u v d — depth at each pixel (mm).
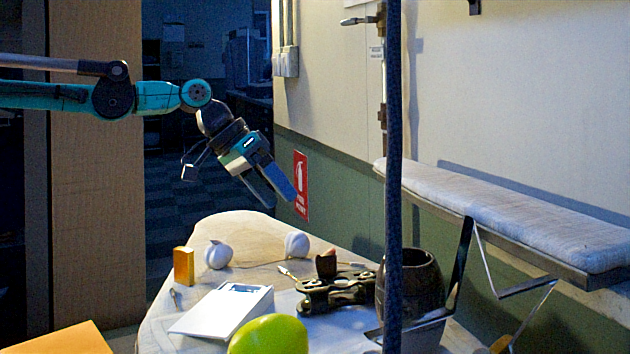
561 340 679
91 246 2332
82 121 2324
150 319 688
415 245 1031
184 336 644
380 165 886
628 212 583
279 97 1983
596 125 622
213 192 4805
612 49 599
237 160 651
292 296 747
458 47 884
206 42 7616
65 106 577
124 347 2214
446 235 927
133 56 2421
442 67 931
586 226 538
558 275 496
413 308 573
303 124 1705
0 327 2410
